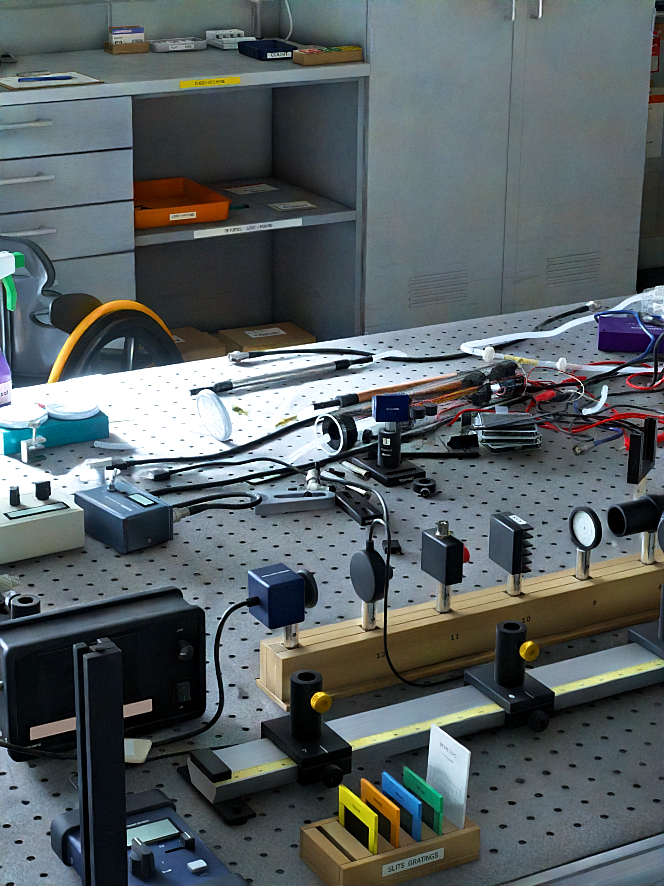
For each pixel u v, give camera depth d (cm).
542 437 226.0
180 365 249.8
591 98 521.4
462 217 512.3
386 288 507.2
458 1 491.6
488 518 202.3
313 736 149.6
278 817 145.9
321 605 181.6
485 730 159.1
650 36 524.9
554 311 275.7
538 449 222.1
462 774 139.1
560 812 147.1
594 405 237.1
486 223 516.7
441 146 502.3
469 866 139.9
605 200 534.2
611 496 208.7
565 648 173.7
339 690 164.1
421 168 501.3
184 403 235.7
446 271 515.0
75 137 449.8
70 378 368.4
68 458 217.4
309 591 160.6
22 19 486.5
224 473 213.6
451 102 499.7
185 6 507.3
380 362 252.2
